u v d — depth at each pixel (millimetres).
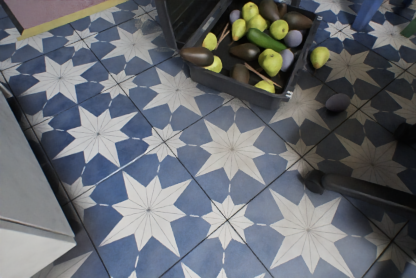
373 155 719
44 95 798
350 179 572
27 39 929
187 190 651
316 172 633
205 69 758
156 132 740
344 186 566
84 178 659
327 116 786
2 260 366
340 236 602
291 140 737
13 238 343
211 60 754
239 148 719
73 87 818
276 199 645
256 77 854
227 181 666
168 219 612
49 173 664
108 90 816
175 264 562
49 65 865
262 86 751
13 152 493
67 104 782
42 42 923
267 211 628
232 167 687
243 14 899
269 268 563
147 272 552
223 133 743
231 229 604
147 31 974
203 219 614
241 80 779
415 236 608
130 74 855
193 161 693
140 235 591
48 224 431
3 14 996
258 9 971
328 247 589
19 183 431
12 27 959
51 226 437
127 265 558
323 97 826
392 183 676
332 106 759
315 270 563
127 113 771
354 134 754
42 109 770
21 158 510
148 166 682
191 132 742
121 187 650
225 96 816
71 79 836
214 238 592
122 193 642
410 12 1079
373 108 808
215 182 664
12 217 347
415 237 607
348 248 589
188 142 724
